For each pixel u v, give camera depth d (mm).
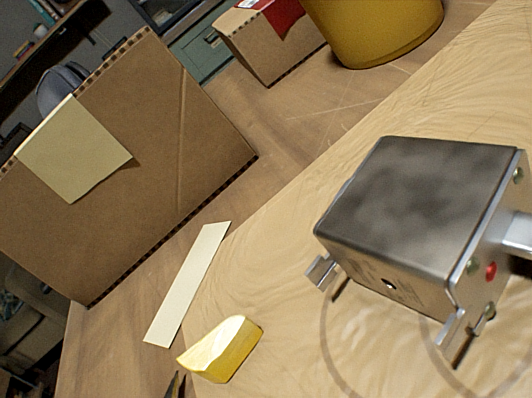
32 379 2111
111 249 229
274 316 141
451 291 78
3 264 1993
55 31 1685
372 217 104
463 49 182
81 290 233
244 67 417
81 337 224
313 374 114
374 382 100
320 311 130
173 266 214
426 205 95
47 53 1882
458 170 95
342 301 127
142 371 165
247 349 134
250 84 358
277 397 115
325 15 216
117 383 170
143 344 180
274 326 138
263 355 131
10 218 200
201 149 223
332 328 122
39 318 1796
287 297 144
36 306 1751
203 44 1618
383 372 100
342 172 176
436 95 171
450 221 87
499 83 149
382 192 108
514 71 147
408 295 100
